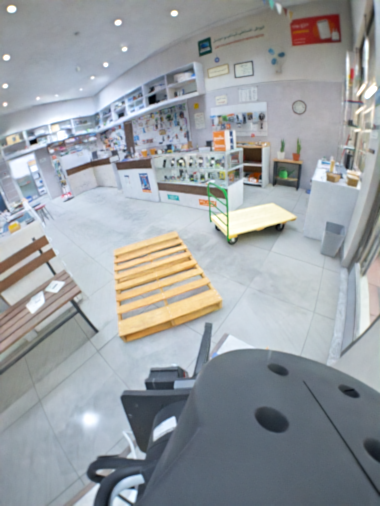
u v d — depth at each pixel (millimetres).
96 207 4017
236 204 2861
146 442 100
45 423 687
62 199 5786
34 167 7058
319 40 1632
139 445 100
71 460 537
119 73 4359
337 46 1531
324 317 1145
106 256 2204
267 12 1725
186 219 2768
